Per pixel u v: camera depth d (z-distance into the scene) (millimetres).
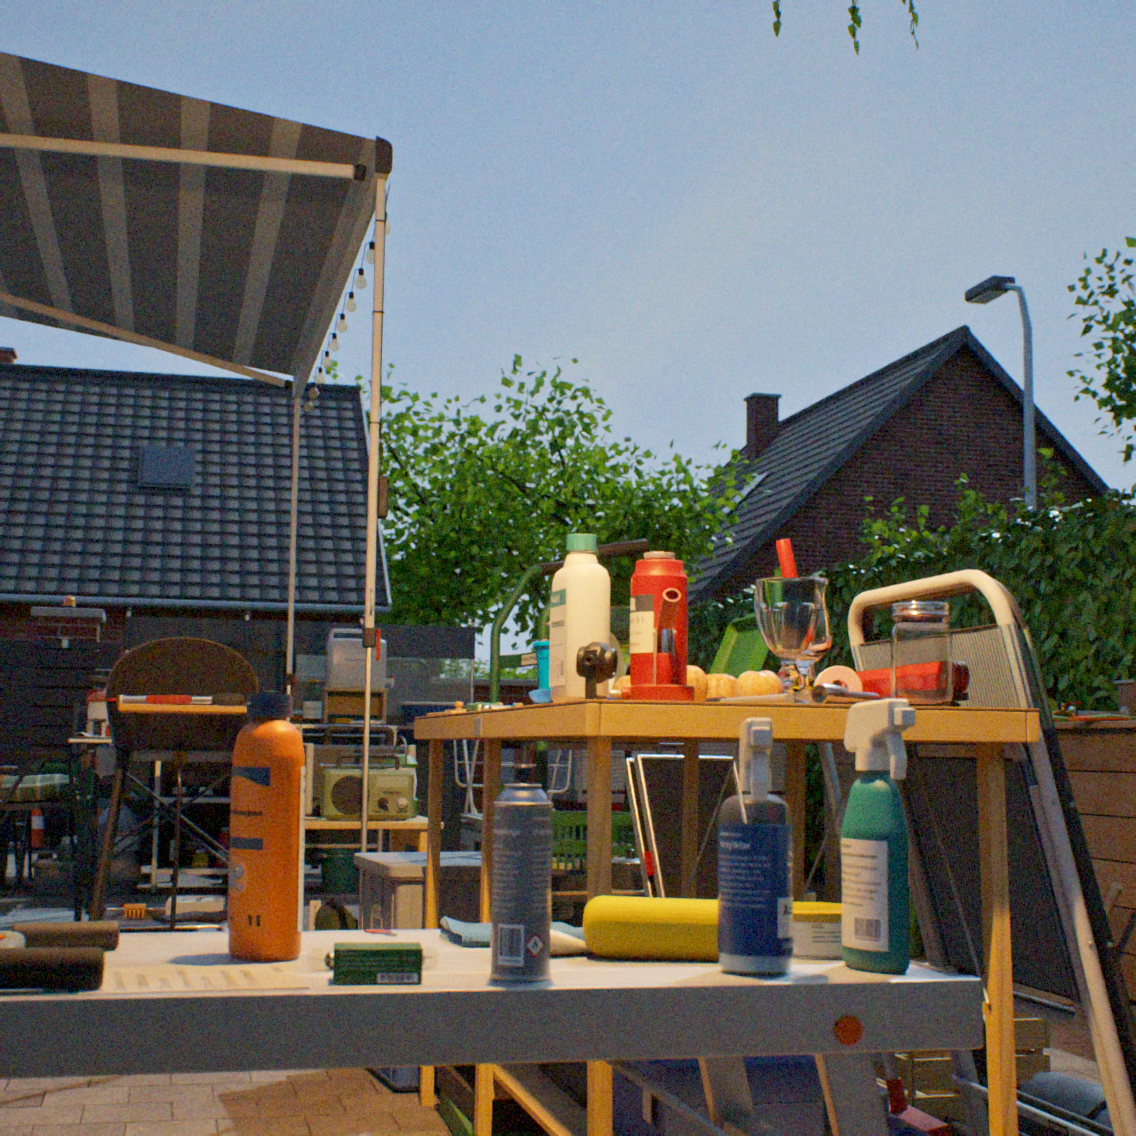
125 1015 1296
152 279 5991
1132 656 6056
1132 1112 2122
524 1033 1367
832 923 1589
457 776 7651
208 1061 1307
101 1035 1290
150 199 5113
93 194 5143
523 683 11890
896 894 1492
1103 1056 2151
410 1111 3157
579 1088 2419
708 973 1478
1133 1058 2151
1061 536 6579
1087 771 5318
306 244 5343
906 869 1502
